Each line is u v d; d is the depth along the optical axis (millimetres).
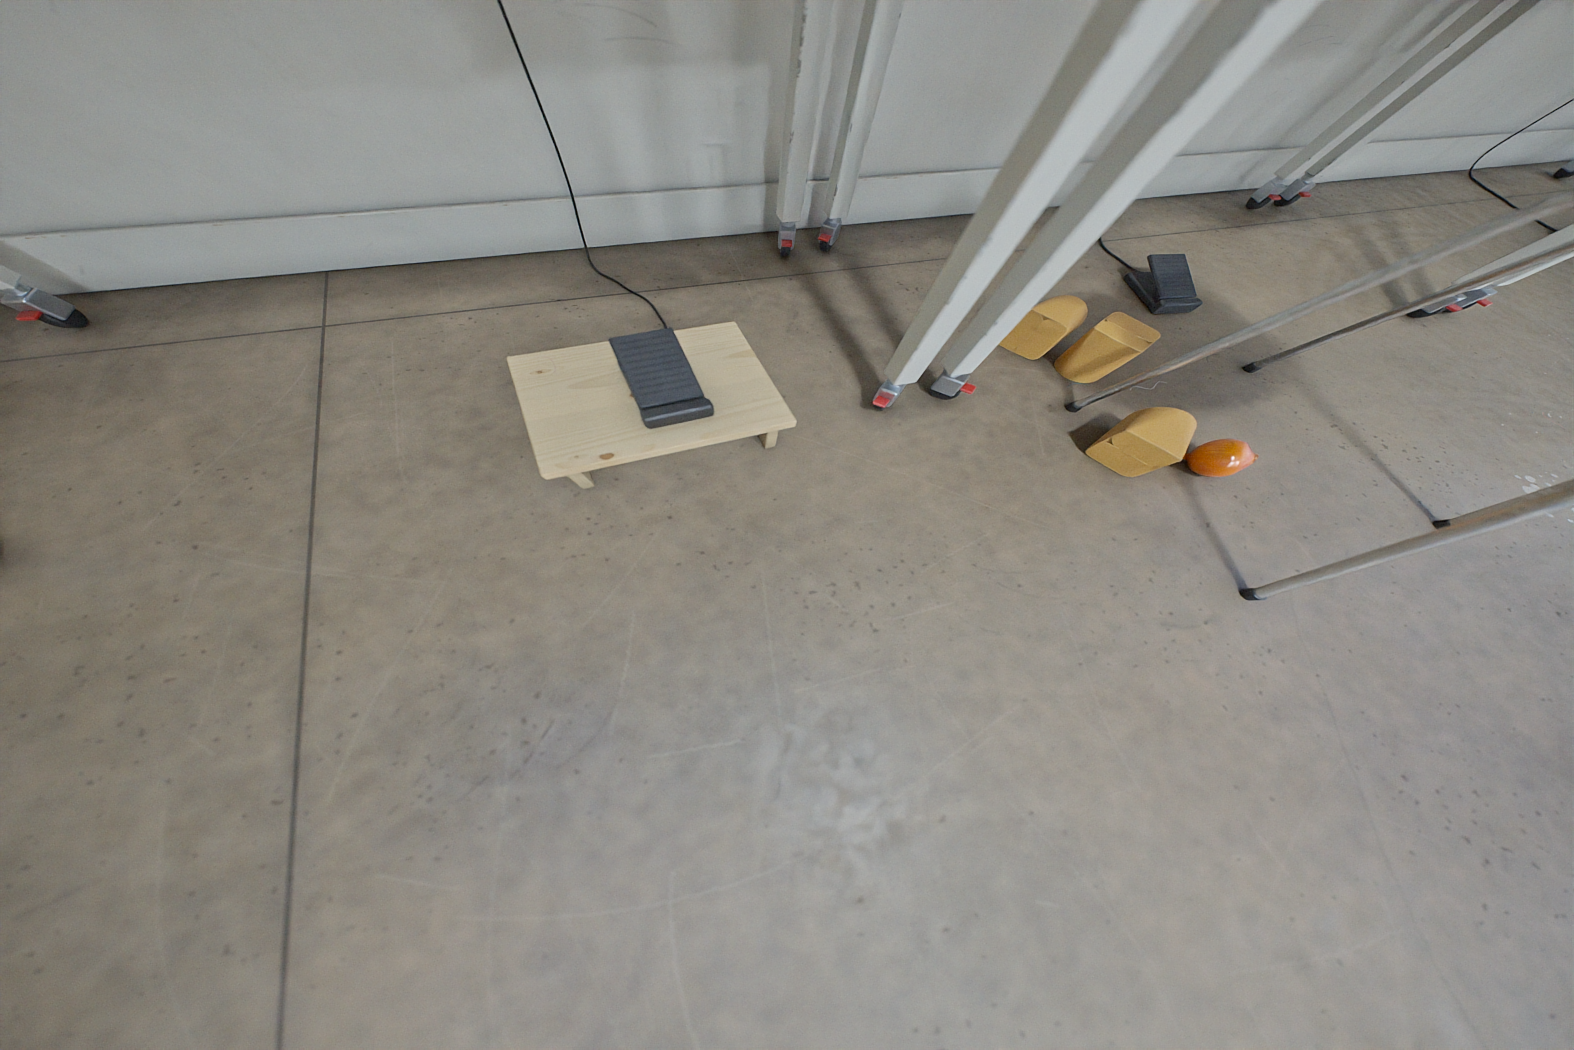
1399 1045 376
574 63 555
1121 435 588
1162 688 503
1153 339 639
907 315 775
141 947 351
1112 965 388
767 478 597
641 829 409
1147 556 583
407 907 373
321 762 415
